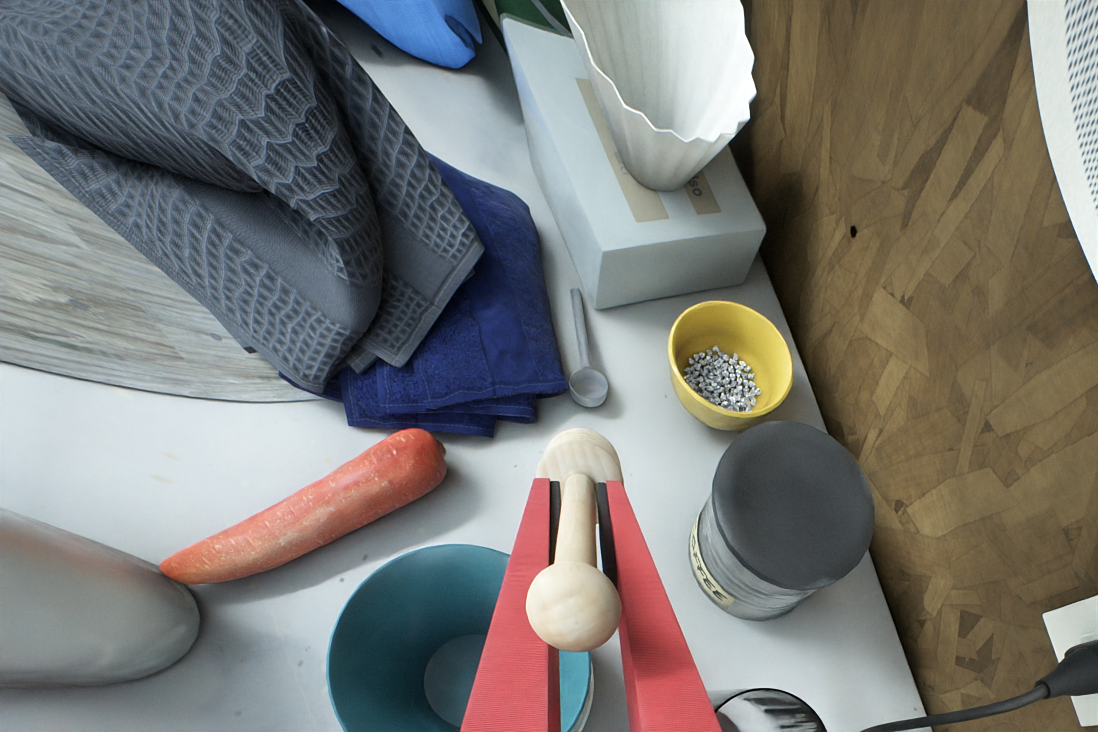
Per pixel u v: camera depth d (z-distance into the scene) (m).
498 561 0.327
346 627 0.299
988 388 0.347
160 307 0.353
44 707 0.322
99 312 0.347
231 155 0.302
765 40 0.412
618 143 0.364
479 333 0.377
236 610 0.344
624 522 0.126
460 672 0.369
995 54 0.279
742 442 0.360
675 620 0.104
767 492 0.364
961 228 0.320
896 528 0.467
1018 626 0.388
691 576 0.443
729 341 0.447
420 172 0.344
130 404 0.344
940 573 0.438
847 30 0.349
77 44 0.312
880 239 0.377
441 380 0.367
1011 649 0.401
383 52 0.409
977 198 0.304
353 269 0.319
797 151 0.414
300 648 0.355
